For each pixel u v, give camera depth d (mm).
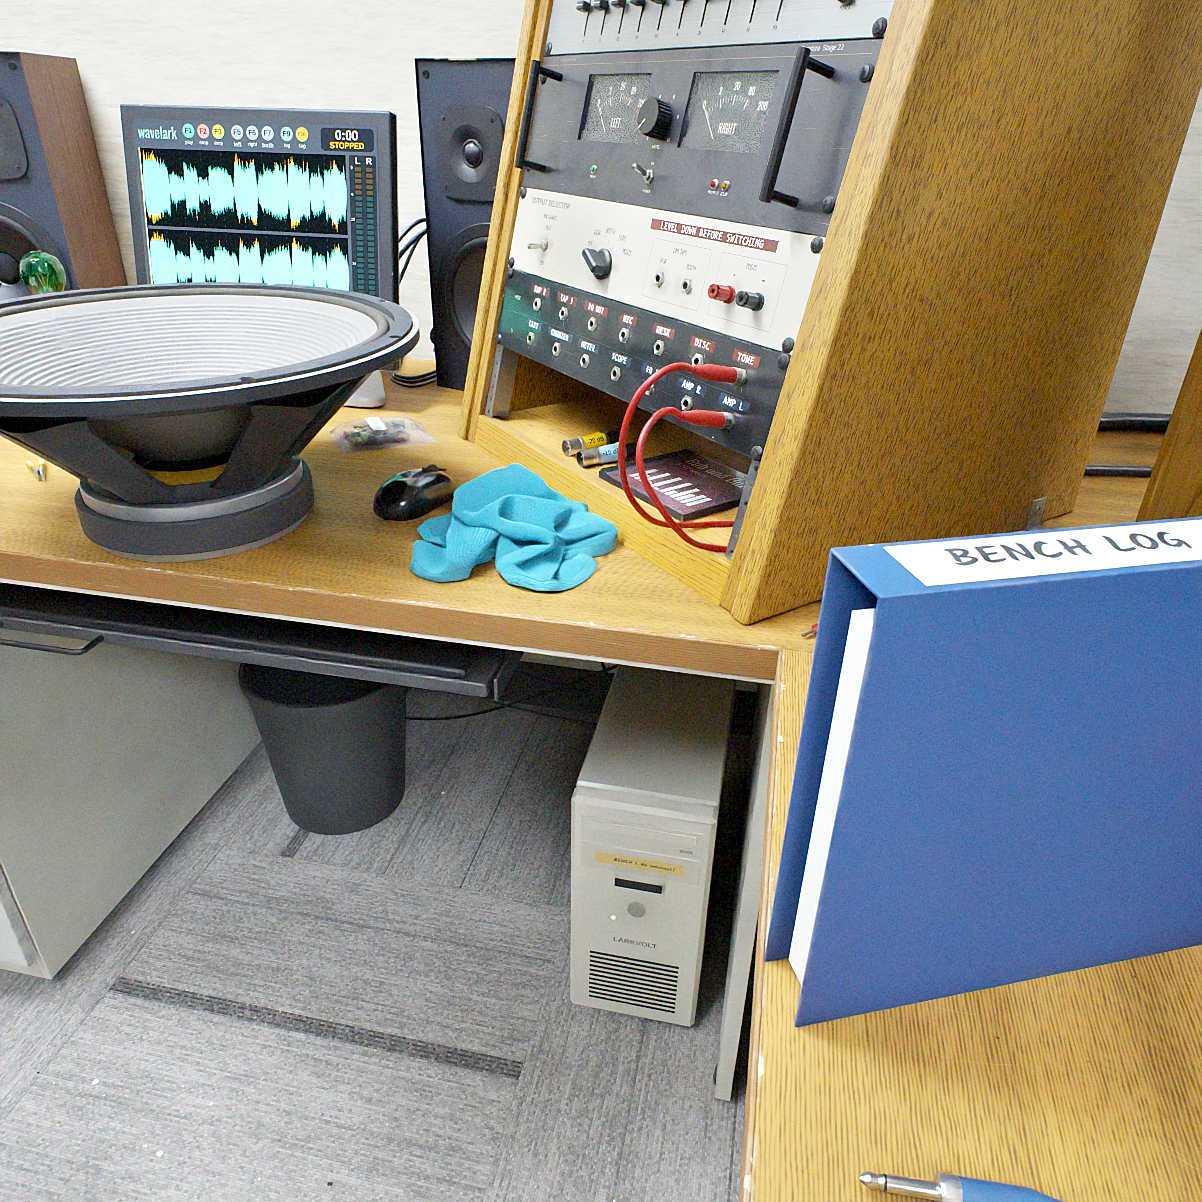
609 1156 1083
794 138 693
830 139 665
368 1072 1170
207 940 1347
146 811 1406
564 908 1416
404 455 1091
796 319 698
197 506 808
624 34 857
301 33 1372
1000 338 772
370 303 941
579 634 749
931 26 587
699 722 1200
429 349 1573
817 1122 383
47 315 905
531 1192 1045
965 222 685
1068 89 686
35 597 947
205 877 1455
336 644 878
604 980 1208
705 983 1300
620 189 872
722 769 1117
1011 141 675
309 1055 1189
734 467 995
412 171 1436
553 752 1756
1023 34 635
